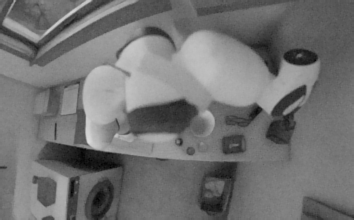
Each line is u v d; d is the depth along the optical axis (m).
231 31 0.369
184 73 0.147
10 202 1.177
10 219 1.128
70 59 0.923
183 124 0.157
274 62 0.280
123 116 0.586
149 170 1.464
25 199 1.329
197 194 1.032
